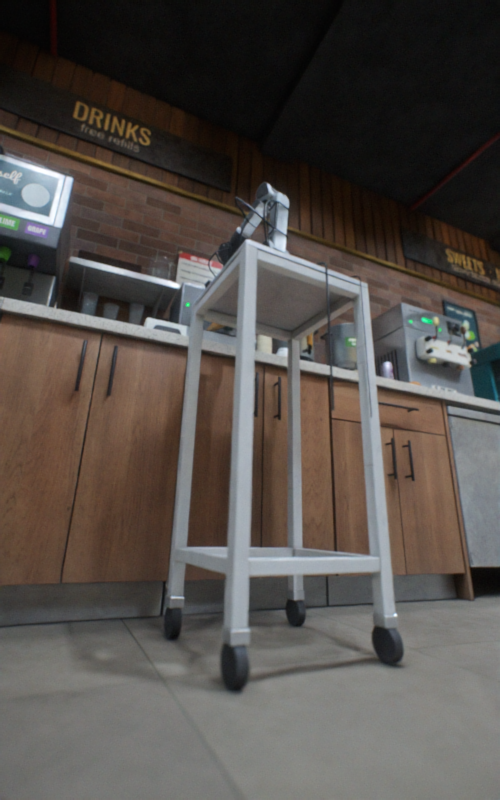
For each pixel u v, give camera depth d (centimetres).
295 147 298.3
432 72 255.5
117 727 56.2
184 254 245.2
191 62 253.4
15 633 99.3
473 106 275.2
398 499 164.9
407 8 225.4
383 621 86.8
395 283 324.5
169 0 224.6
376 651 87.7
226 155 284.1
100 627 106.2
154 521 123.4
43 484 114.1
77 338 130.7
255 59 250.7
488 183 335.2
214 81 263.8
